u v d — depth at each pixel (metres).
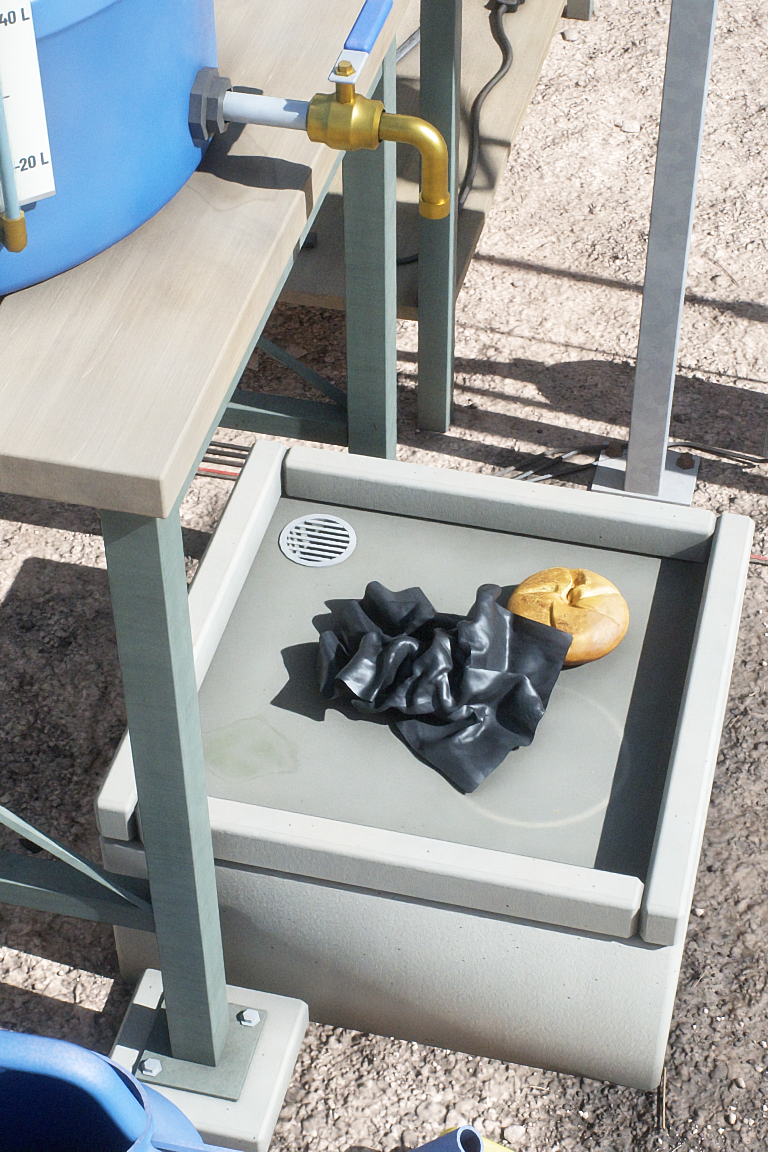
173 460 1.313
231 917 1.764
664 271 2.116
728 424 2.414
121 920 1.663
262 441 2.021
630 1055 1.760
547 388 2.463
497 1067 1.808
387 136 1.472
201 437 1.367
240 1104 1.749
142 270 1.451
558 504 1.957
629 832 1.735
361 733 1.814
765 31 3.039
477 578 1.949
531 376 2.479
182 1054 1.767
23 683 2.132
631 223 2.700
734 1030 1.833
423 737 1.803
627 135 2.847
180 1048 1.762
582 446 2.379
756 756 2.057
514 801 1.759
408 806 1.756
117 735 2.081
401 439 2.399
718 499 2.323
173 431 1.329
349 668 1.791
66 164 1.386
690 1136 1.759
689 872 1.654
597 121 2.872
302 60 1.648
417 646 1.813
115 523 1.349
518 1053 1.798
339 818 1.747
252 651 1.885
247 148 1.559
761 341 2.524
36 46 1.317
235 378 1.472
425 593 1.936
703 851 1.973
